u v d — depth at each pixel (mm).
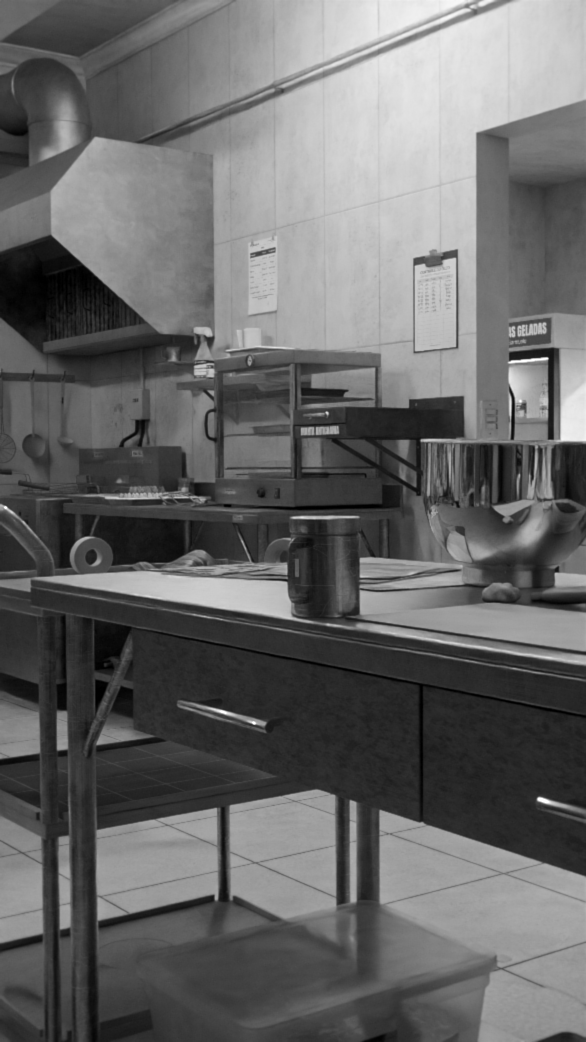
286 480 4463
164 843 3621
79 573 2267
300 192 5158
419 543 4648
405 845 3584
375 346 4812
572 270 8319
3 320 6384
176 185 5563
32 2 4473
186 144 5839
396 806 1201
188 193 5598
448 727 1141
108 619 1627
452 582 1664
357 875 2105
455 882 3264
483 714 1105
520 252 8378
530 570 1596
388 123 4714
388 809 1211
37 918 3028
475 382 4392
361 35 4823
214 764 2262
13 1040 2060
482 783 1108
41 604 1784
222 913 2460
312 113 5079
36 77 5926
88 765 1797
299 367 4424
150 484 5891
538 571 1602
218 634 1421
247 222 5466
